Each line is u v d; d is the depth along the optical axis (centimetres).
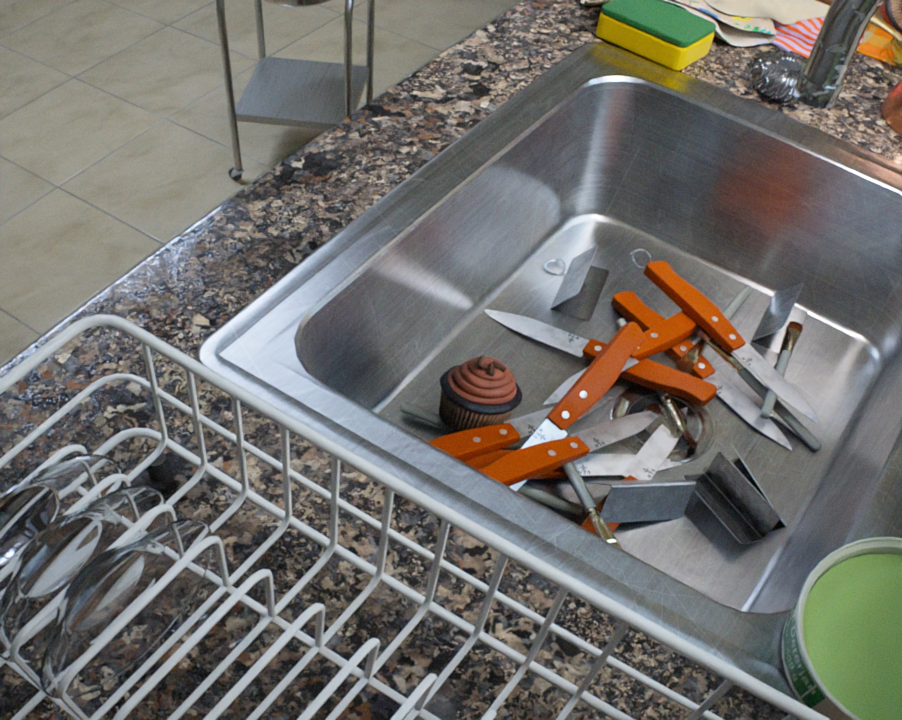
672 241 95.7
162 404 59.3
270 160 212.4
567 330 87.8
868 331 89.0
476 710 48.4
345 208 71.7
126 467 56.2
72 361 60.9
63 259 189.4
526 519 55.5
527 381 83.7
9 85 227.0
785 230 87.3
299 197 72.2
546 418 76.7
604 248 95.0
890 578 51.0
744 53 90.3
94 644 39.4
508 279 91.2
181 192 204.0
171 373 60.9
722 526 75.6
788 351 85.8
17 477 55.2
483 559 54.0
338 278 66.7
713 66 88.2
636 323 80.2
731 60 89.2
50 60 234.6
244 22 249.6
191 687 48.1
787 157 82.2
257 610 49.0
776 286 92.1
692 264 94.5
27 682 47.4
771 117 83.0
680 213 92.9
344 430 58.6
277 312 64.4
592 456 78.1
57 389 59.5
